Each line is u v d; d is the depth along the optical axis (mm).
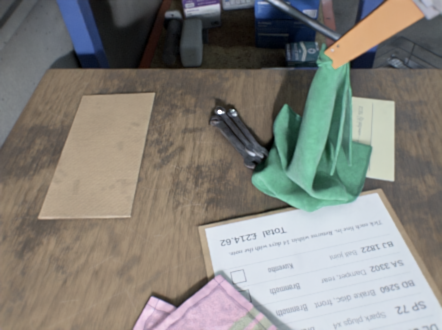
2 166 589
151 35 1331
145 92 672
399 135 571
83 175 564
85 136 613
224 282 444
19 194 554
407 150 553
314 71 674
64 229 513
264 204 514
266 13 1152
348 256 457
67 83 703
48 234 510
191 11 1276
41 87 701
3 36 646
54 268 479
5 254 496
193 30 1189
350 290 433
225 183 540
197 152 579
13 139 624
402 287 431
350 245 466
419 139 564
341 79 436
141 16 1295
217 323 413
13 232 515
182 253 479
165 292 450
